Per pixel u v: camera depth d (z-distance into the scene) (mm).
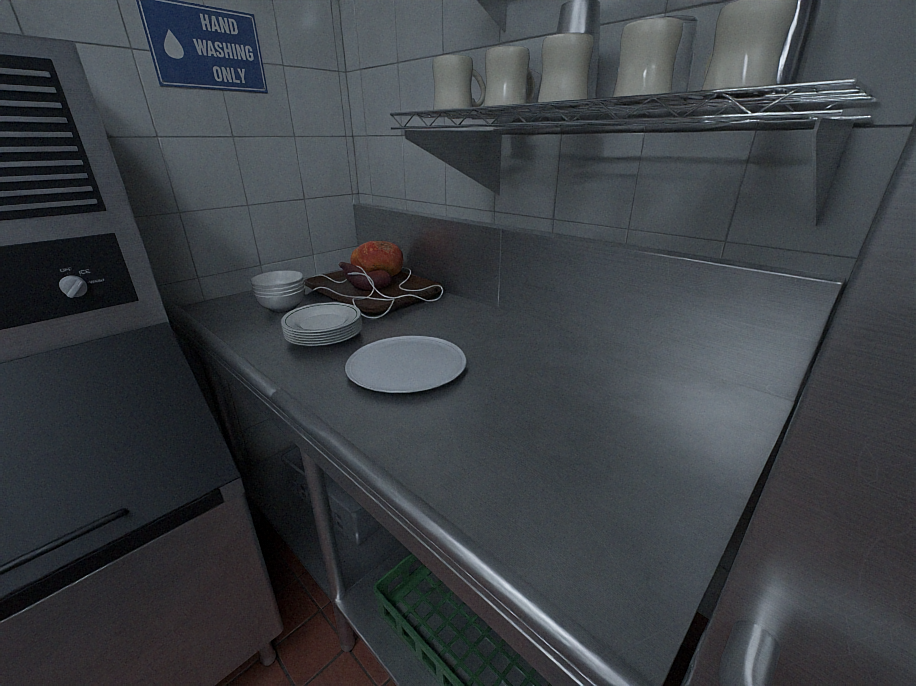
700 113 835
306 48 1405
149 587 871
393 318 1239
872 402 211
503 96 803
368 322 1214
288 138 1447
